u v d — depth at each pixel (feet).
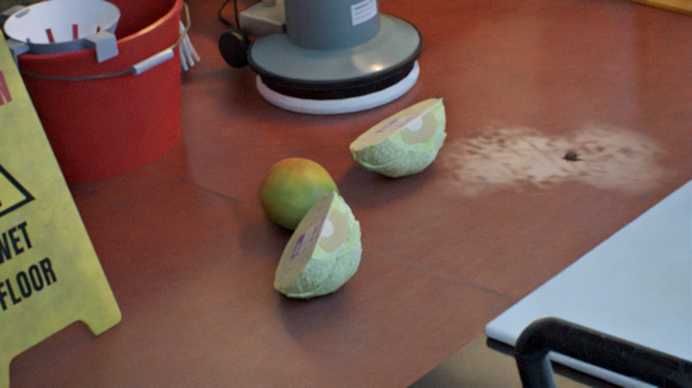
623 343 4.629
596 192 11.661
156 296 11.038
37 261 10.438
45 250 10.471
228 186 12.108
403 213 11.632
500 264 11.033
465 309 10.652
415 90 13.071
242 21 13.409
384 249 11.284
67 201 10.563
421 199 11.763
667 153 12.012
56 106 12.004
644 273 5.696
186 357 10.465
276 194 11.353
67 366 10.485
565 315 5.536
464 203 11.677
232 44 13.417
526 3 14.170
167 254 11.439
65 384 10.336
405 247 11.284
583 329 4.701
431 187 11.883
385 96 12.896
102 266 11.380
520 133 12.405
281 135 12.656
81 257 10.631
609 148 12.131
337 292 10.915
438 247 11.253
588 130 12.364
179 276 11.209
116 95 12.077
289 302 10.865
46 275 10.477
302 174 11.367
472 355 5.471
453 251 11.200
